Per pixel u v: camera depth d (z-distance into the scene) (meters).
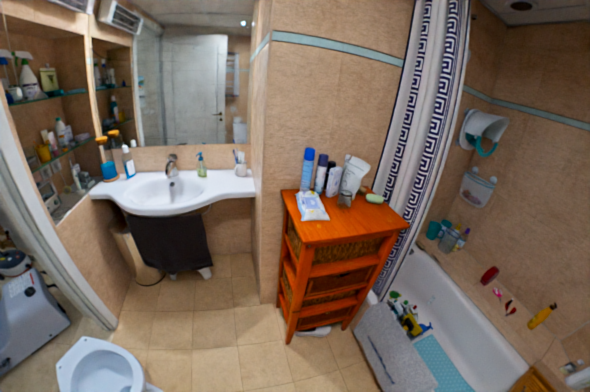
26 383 0.505
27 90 0.567
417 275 1.411
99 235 1.064
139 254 1.246
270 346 1.146
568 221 0.647
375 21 0.710
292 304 0.939
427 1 0.594
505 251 1.017
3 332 0.551
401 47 0.790
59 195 0.907
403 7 0.694
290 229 0.961
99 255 1.031
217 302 1.394
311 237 0.704
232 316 1.310
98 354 0.627
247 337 1.184
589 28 0.427
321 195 0.973
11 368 0.513
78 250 0.836
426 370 0.658
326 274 0.846
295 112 0.836
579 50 0.495
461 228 1.392
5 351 0.502
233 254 1.862
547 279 0.720
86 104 0.950
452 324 1.052
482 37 0.833
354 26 0.708
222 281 1.575
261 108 0.878
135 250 1.216
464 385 0.755
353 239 0.781
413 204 0.850
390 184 0.987
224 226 1.703
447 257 1.277
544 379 0.469
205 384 0.862
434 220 1.504
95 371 0.595
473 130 1.016
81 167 1.110
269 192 0.987
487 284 1.015
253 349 1.113
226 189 1.216
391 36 0.756
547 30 0.607
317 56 0.743
